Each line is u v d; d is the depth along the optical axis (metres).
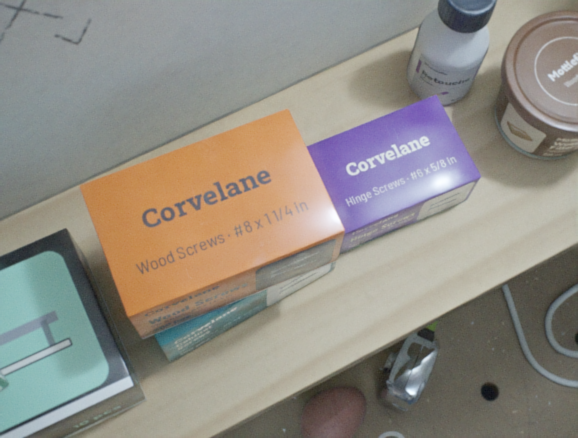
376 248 0.538
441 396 0.996
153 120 0.523
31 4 0.376
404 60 0.581
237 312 0.490
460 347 1.015
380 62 0.580
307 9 0.497
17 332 0.461
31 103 0.443
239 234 0.429
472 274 0.533
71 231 0.537
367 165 0.512
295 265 0.453
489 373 1.006
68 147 0.502
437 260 0.536
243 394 0.507
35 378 0.453
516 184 0.553
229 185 0.438
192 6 0.438
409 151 0.516
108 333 0.461
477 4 0.482
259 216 0.433
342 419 0.929
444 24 0.504
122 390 0.452
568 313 1.031
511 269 0.535
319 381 0.516
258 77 0.541
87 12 0.400
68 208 0.542
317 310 0.524
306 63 0.557
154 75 0.478
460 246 0.539
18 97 0.433
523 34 0.518
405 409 0.939
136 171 0.439
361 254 0.536
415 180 0.510
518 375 1.006
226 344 0.516
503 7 0.596
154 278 0.421
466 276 0.533
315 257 0.454
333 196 0.505
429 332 0.956
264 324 0.521
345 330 0.520
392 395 0.931
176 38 0.456
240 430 0.979
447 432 0.983
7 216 0.540
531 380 1.004
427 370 0.925
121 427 0.499
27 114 0.450
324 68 0.576
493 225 0.544
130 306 0.416
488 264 0.536
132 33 0.433
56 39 0.407
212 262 0.424
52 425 0.449
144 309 0.416
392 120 0.522
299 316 0.523
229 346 0.516
